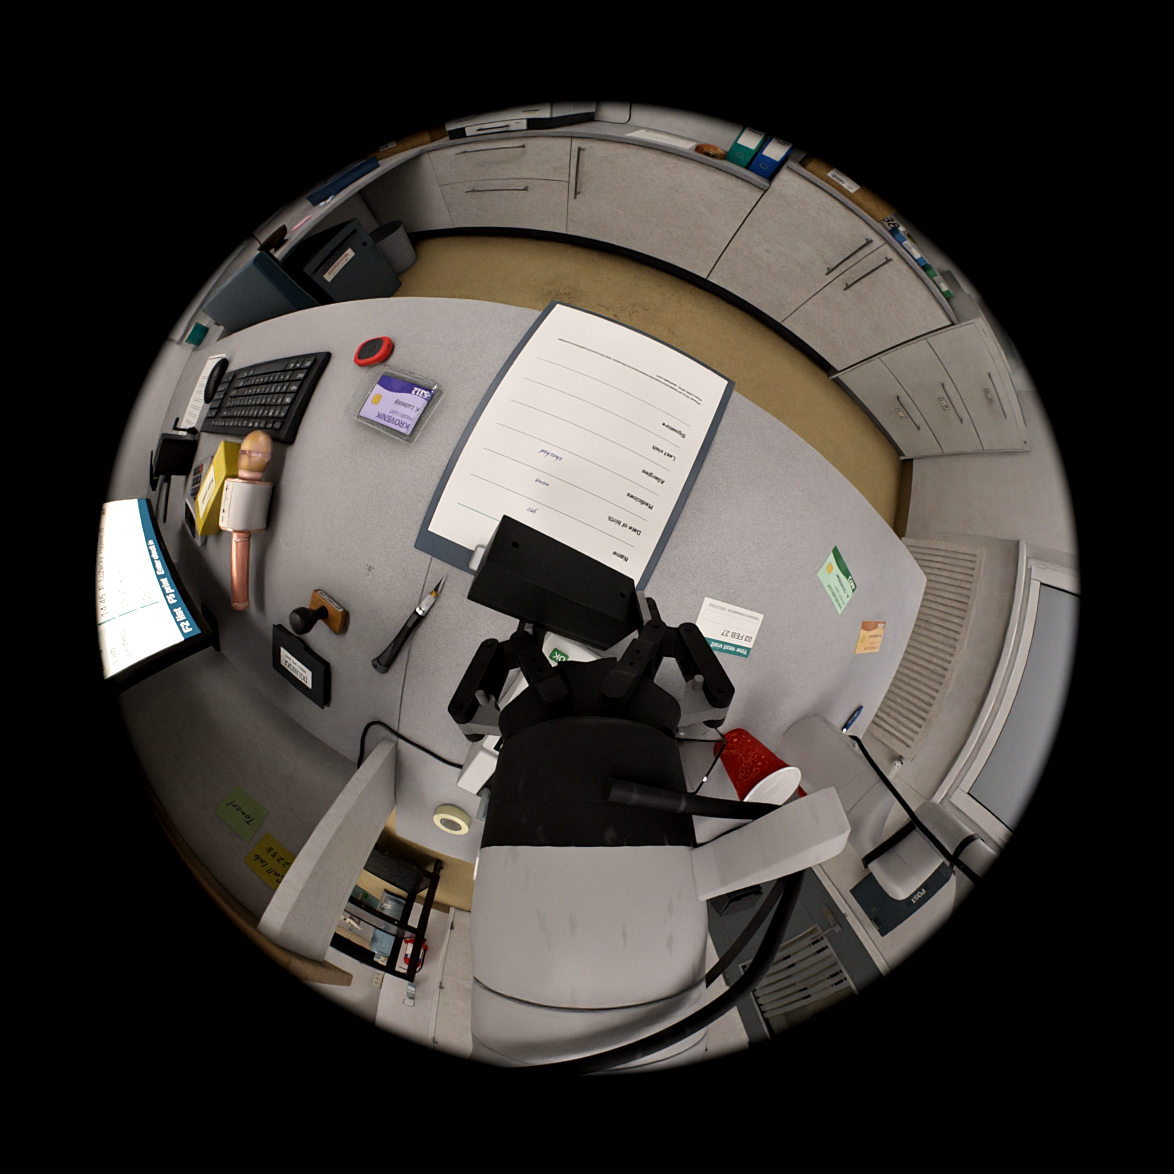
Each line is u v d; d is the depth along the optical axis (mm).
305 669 266
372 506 258
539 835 59
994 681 306
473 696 135
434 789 325
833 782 230
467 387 245
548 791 70
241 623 258
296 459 234
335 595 270
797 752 310
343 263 339
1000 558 367
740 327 886
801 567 306
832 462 1025
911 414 699
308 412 223
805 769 282
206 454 186
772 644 320
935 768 460
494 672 175
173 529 187
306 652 264
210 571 233
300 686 269
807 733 318
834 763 248
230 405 165
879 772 187
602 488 272
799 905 610
